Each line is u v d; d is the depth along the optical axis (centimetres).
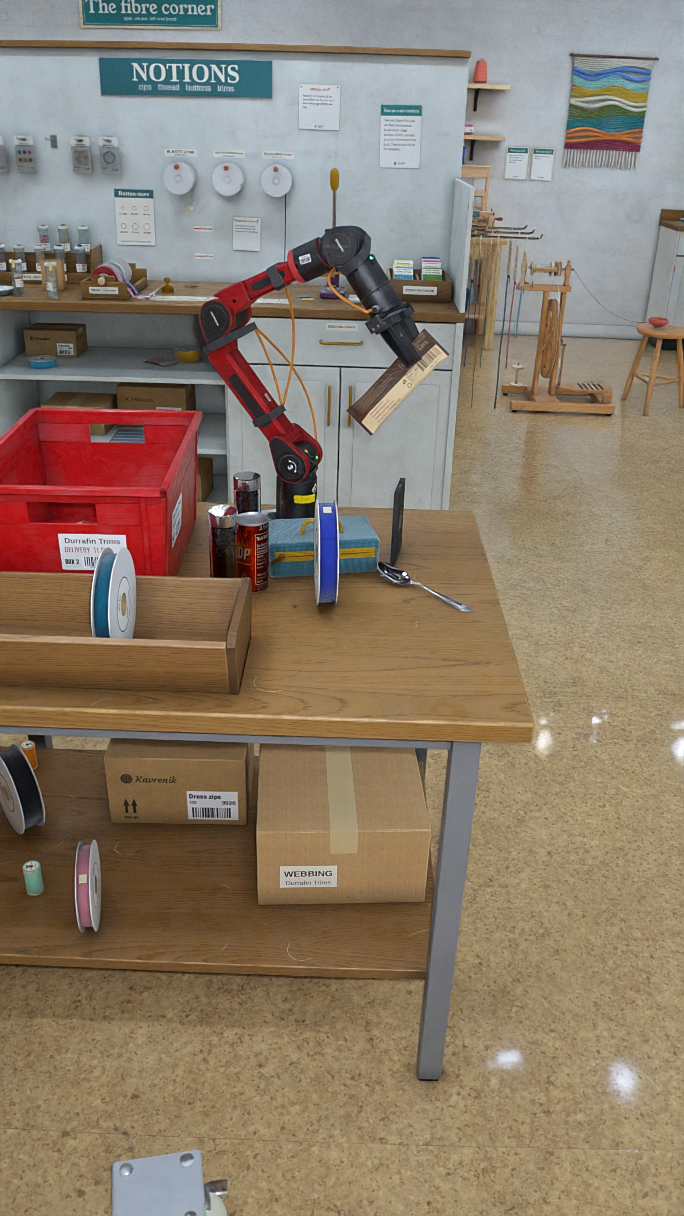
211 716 121.4
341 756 178.2
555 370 545.1
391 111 334.0
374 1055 164.9
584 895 201.3
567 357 674.4
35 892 166.2
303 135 338.5
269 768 174.4
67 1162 145.6
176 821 184.7
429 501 348.9
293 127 337.3
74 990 175.3
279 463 167.7
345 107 334.0
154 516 136.7
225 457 396.1
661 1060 165.2
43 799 190.4
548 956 186.0
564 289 524.0
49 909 164.0
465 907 197.3
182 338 373.3
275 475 345.1
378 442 338.7
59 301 317.4
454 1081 160.7
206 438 355.7
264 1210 140.1
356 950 158.0
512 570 347.7
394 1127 152.8
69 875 171.5
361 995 176.5
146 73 329.1
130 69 328.6
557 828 220.5
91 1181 143.1
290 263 153.2
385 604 150.1
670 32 644.2
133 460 173.1
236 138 339.2
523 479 437.5
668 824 222.7
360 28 647.2
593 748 249.4
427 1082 160.4
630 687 277.2
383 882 165.5
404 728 121.7
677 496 423.7
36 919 161.8
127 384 361.7
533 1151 149.6
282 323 319.9
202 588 136.7
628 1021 172.5
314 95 332.0
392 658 135.1
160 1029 168.4
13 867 172.8
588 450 480.1
